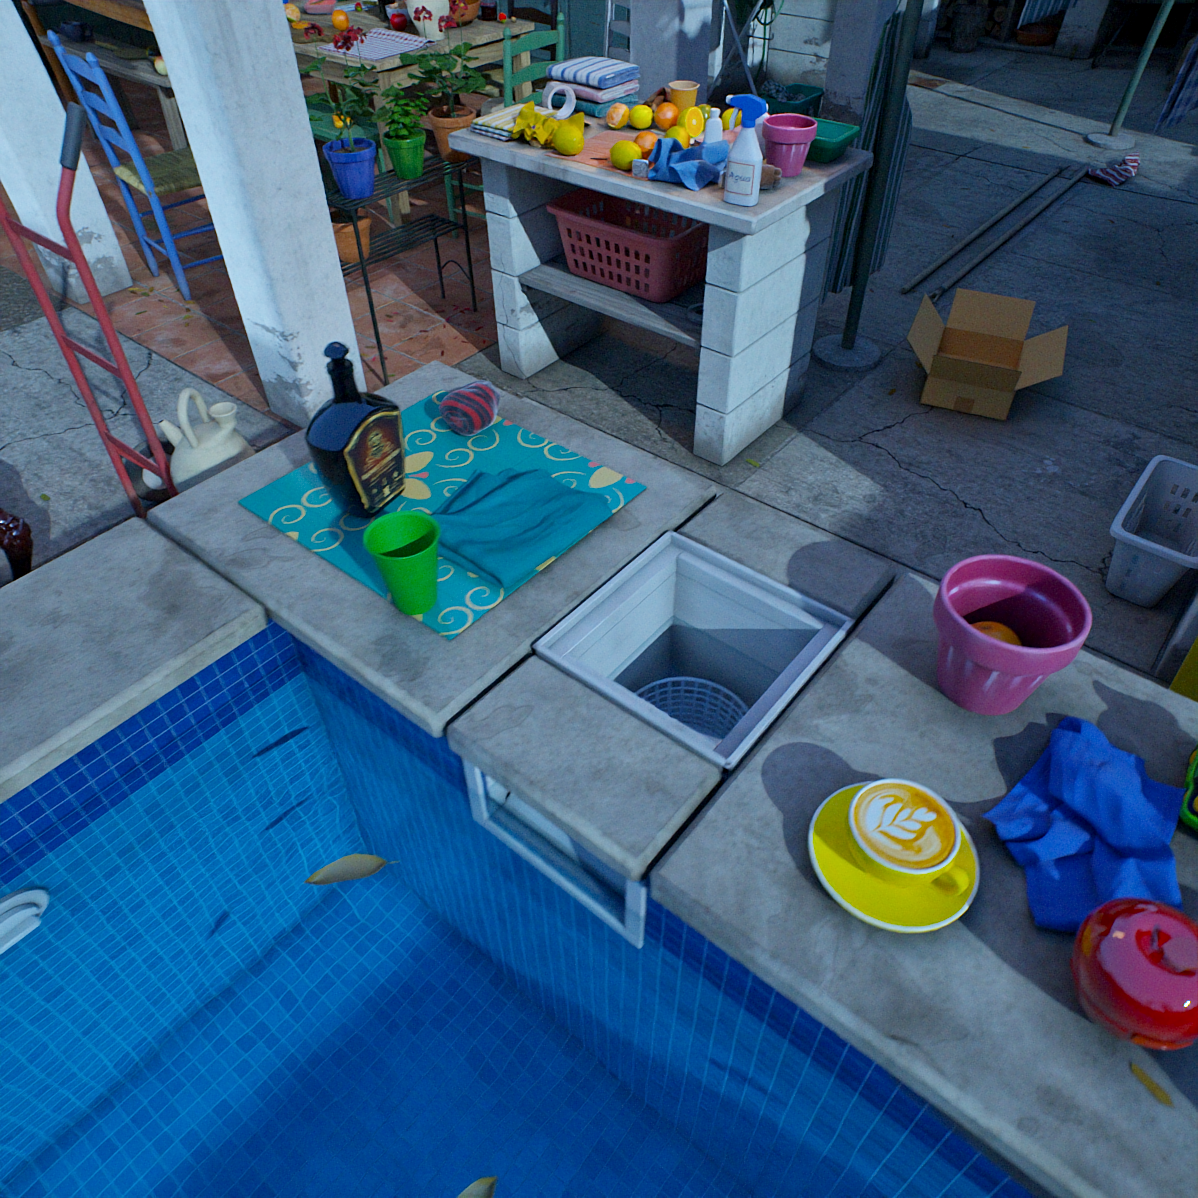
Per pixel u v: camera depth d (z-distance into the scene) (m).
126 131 3.213
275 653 1.135
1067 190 4.550
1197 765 0.851
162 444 2.589
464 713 0.945
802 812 0.850
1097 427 2.960
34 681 0.974
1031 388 3.140
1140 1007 0.635
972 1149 0.737
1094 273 3.829
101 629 1.032
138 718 1.011
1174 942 0.648
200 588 1.082
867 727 0.924
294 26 3.856
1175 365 3.257
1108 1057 0.690
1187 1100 0.671
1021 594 0.938
